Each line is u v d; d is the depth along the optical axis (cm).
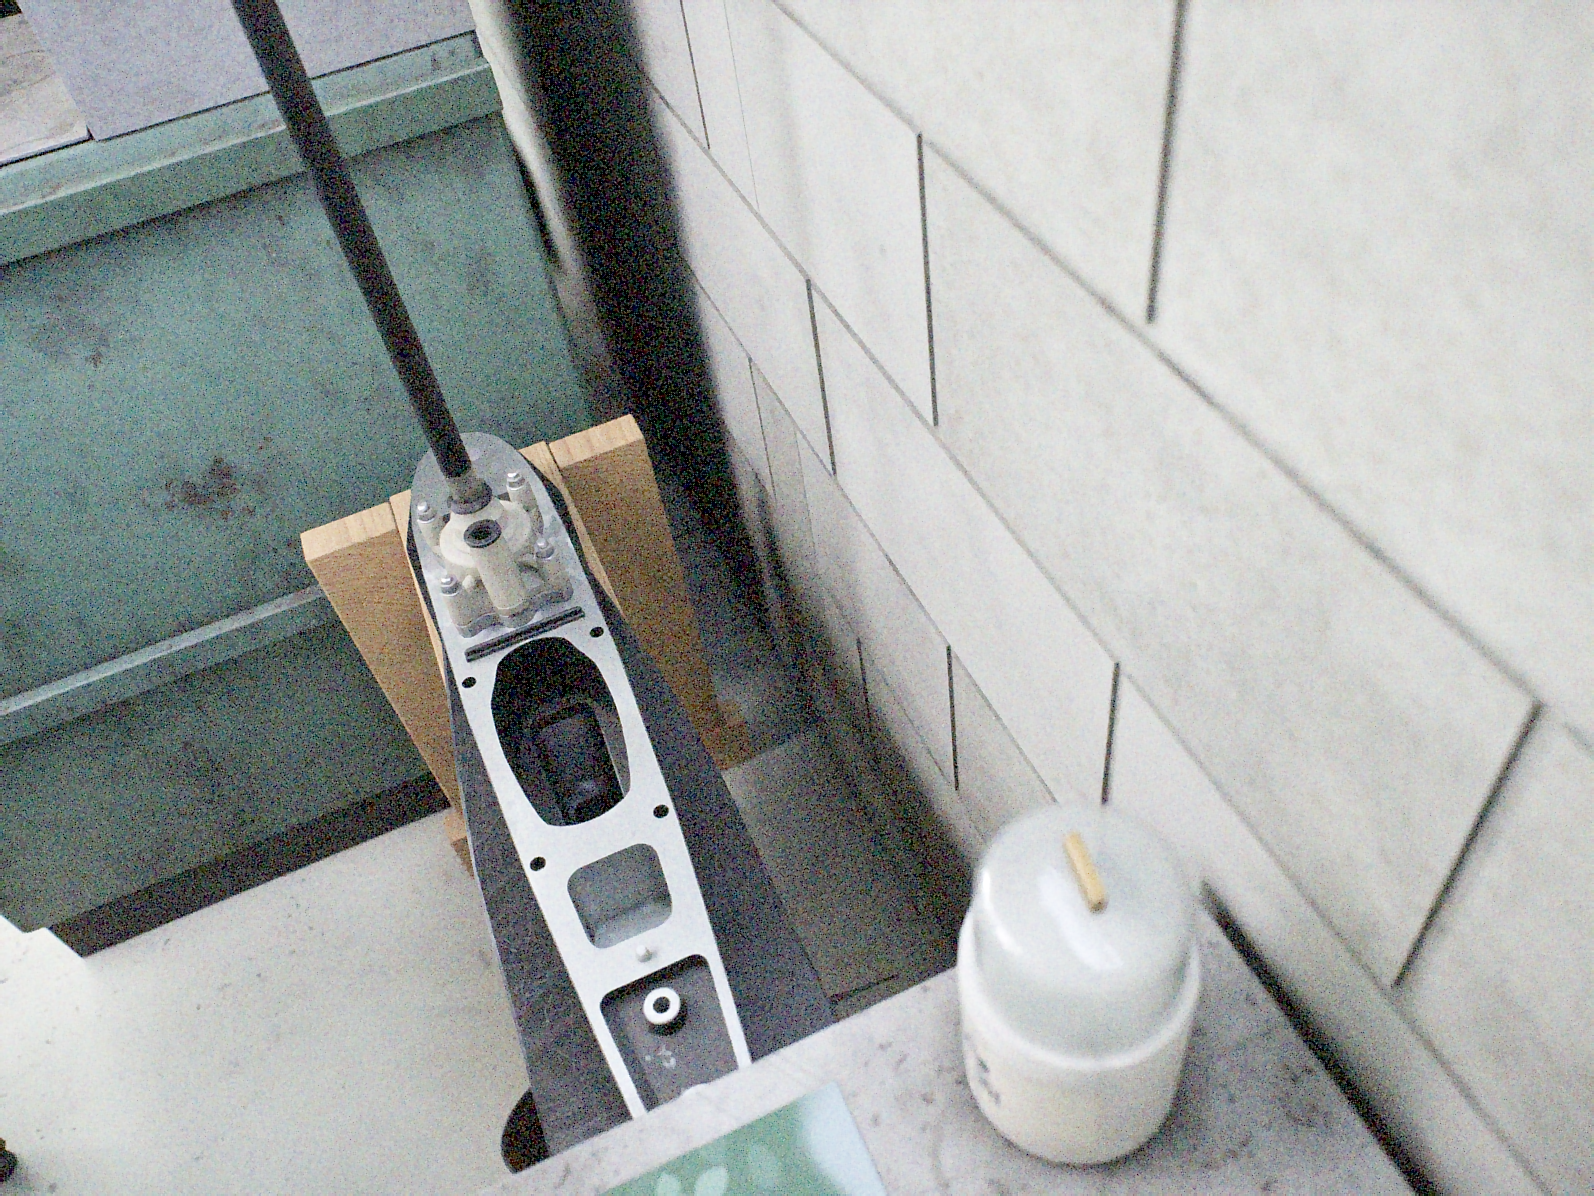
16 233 96.0
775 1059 59.6
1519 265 31.9
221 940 154.5
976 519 77.0
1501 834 41.6
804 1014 79.9
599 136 153.3
